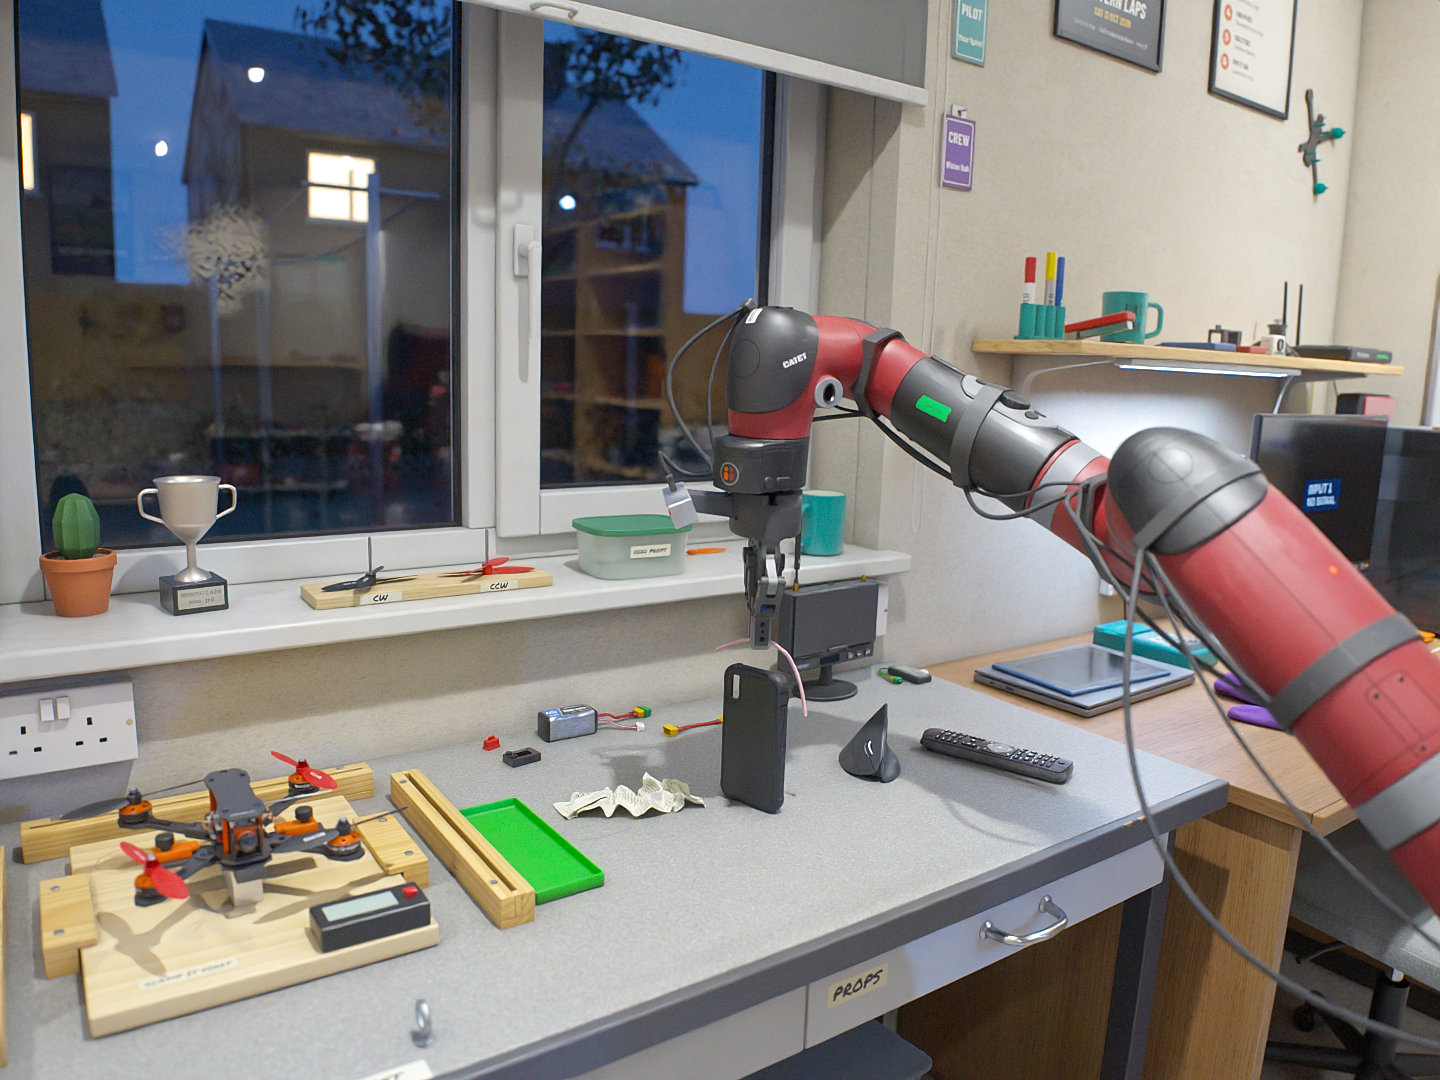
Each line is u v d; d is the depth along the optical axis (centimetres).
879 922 90.2
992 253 170.6
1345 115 232.8
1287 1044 173.0
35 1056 67.4
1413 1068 165.9
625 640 141.1
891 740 135.1
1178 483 73.6
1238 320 218.0
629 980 80.4
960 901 96.1
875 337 106.3
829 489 174.5
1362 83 233.1
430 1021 70.8
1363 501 202.4
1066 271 182.3
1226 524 70.5
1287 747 141.1
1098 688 157.7
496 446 143.6
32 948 80.0
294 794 95.9
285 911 84.5
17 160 107.1
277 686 115.2
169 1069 67.2
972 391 100.8
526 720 134.3
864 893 95.2
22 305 109.5
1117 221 188.6
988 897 98.6
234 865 83.0
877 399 108.3
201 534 113.4
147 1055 68.4
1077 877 112.6
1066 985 153.6
